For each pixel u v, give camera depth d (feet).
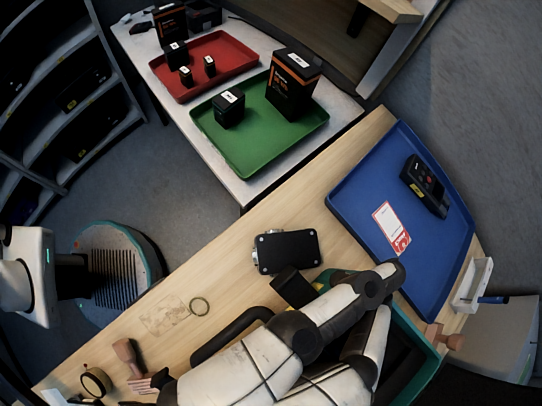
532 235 0.726
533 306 0.603
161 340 0.809
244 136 1.415
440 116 1.162
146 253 2.930
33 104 2.239
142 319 0.825
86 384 0.482
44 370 1.614
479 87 0.758
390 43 1.027
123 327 0.784
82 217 3.474
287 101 1.350
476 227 1.316
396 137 1.390
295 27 1.585
